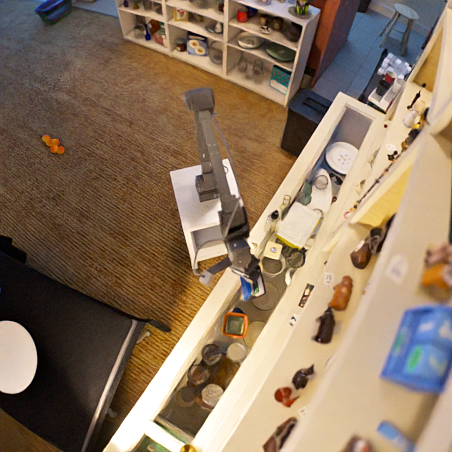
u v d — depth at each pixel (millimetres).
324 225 1292
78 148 2348
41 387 1012
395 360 356
